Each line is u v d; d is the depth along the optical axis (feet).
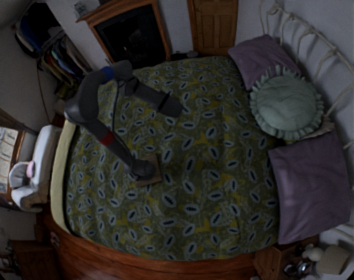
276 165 1.577
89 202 2.056
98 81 0.905
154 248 1.579
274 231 1.384
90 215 1.960
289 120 1.592
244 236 1.446
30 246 2.021
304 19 1.113
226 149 2.033
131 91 1.448
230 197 1.708
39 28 2.759
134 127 2.545
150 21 4.615
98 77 0.903
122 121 2.647
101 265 3.099
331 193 0.774
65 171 2.469
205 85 2.653
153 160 2.101
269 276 1.253
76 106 0.708
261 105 2.025
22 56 3.257
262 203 1.587
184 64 3.200
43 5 1.899
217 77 2.733
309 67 1.671
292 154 1.432
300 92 1.483
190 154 2.075
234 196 1.699
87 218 1.929
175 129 2.331
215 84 2.631
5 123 2.823
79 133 2.865
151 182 1.953
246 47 2.400
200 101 2.482
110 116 2.762
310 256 0.793
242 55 2.456
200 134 2.199
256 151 1.916
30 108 4.795
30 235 2.737
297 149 1.396
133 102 2.868
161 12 4.259
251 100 2.276
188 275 2.741
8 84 2.779
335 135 0.981
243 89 2.499
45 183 4.174
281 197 1.374
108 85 3.388
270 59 2.018
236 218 1.551
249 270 2.376
